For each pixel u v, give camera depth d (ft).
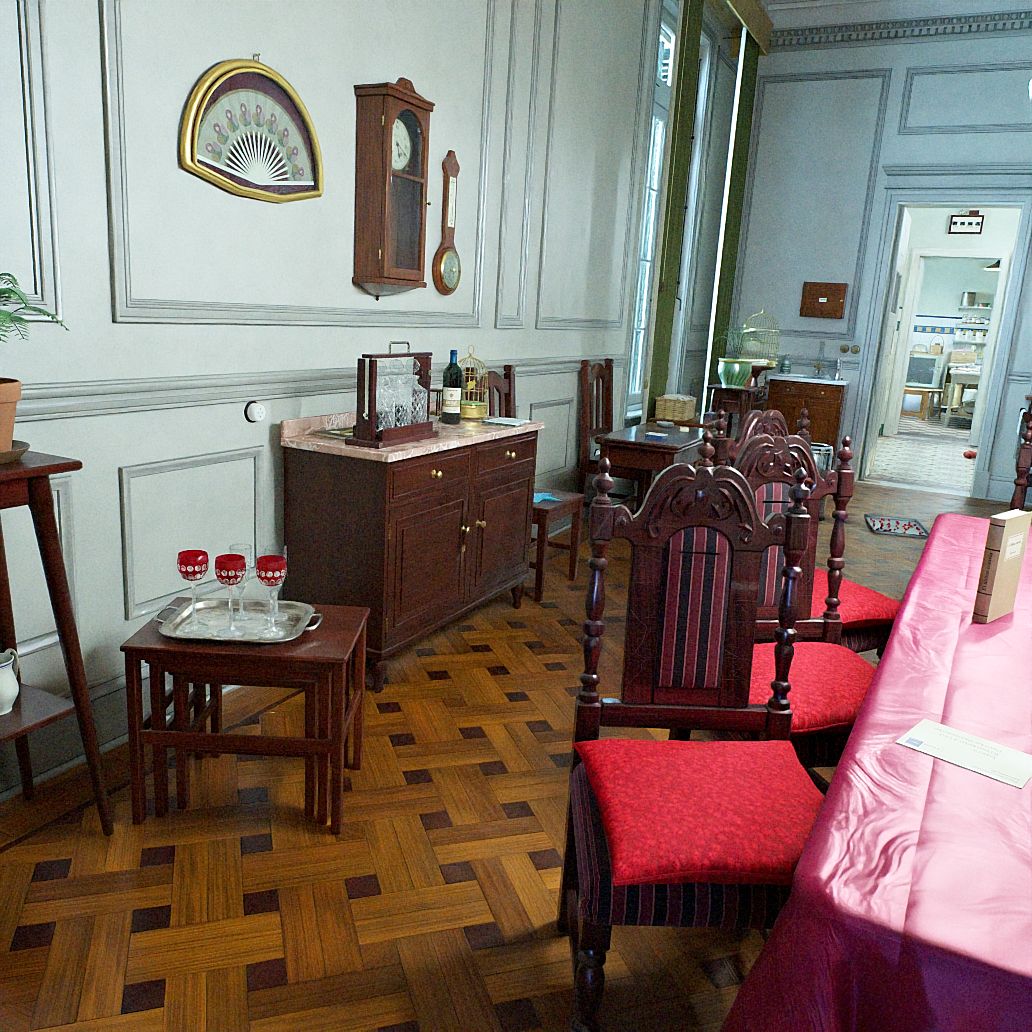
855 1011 3.036
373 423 9.635
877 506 22.723
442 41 11.880
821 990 2.929
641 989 5.943
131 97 7.799
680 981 6.032
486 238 13.740
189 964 5.914
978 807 3.585
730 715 5.916
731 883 4.618
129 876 6.757
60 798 7.721
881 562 17.258
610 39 16.759
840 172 24.923
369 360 9.465
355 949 6.143
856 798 3.591
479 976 5.966
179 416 8.836
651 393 19.308
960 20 22.890
